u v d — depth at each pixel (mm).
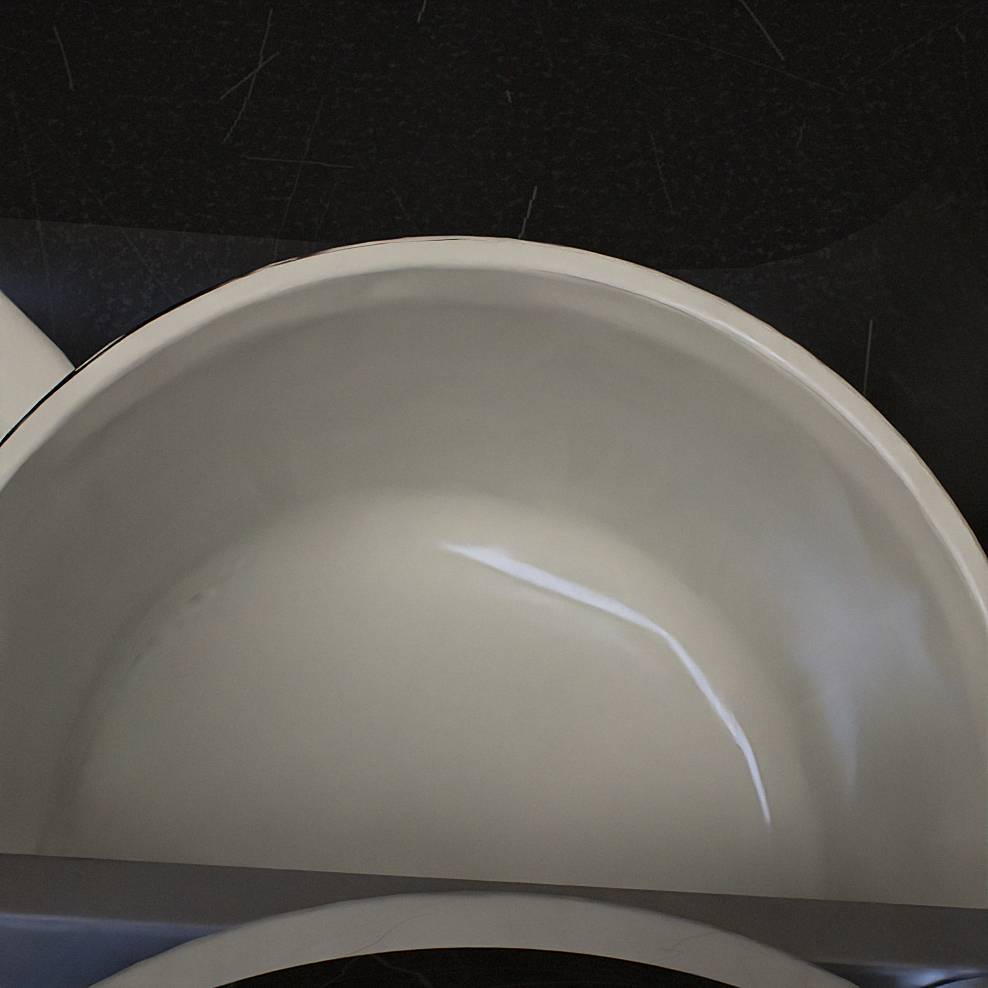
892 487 190
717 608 251
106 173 316
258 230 310
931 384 301
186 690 253
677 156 311
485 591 256
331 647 254
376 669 254
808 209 305
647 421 215
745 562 233
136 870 116
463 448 239
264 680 253
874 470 191
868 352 300
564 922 105
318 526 255
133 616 247
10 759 223
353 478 246
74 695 243
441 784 252
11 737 221
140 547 229
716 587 246
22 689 219
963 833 197
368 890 116
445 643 255
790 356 190
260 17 328
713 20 322
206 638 254
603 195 309
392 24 326
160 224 311
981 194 308
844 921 117
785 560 222
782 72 316
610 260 191
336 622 255
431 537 256
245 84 322
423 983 101
